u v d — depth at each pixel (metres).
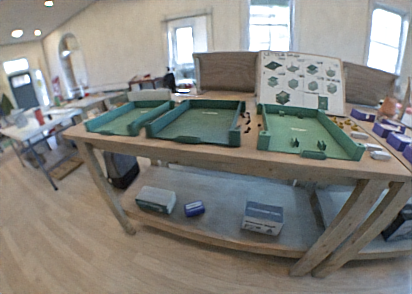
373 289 0.483
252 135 0.462
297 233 0.711
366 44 1.769
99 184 0.771
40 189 1.394
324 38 2.048
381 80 0.621
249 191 1.018
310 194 1.025
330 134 0.441
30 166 1.831
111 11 2.788
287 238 0.696
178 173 1.223
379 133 0.422
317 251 0.535
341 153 0.343
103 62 3.569
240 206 0.915
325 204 0.841
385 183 0.304
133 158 1.513
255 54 0.809
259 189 1.026
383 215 0.351
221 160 0.389
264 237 0.721
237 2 2.199
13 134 1.040
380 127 0.417
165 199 0.883
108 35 3.134
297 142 0.377
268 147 0.377
